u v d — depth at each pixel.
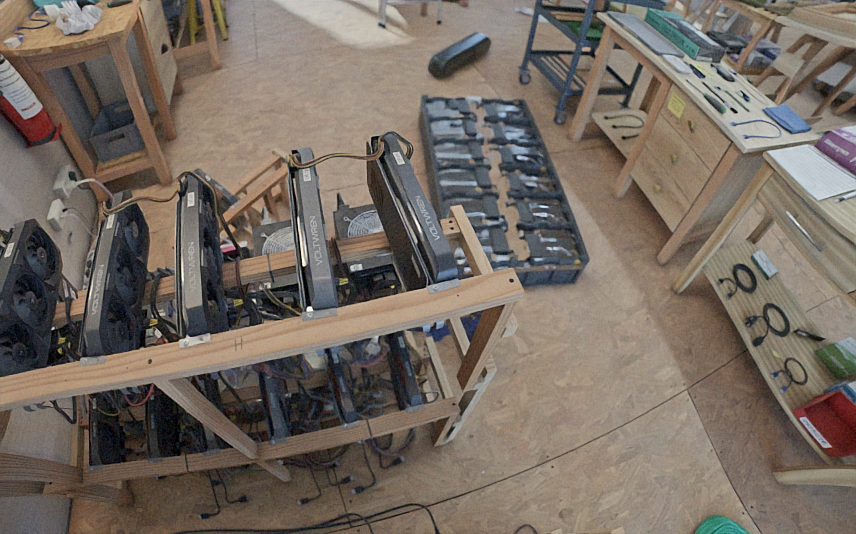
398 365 1.013
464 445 1.258
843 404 1.095
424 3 2.815
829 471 1.021
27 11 1.221
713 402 1.345
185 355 0.462
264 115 2.099
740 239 1.851
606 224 1.814
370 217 0.923
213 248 0.626
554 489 1.181
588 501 1.155
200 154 1.916
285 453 0.869
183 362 0.457
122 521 1.003
